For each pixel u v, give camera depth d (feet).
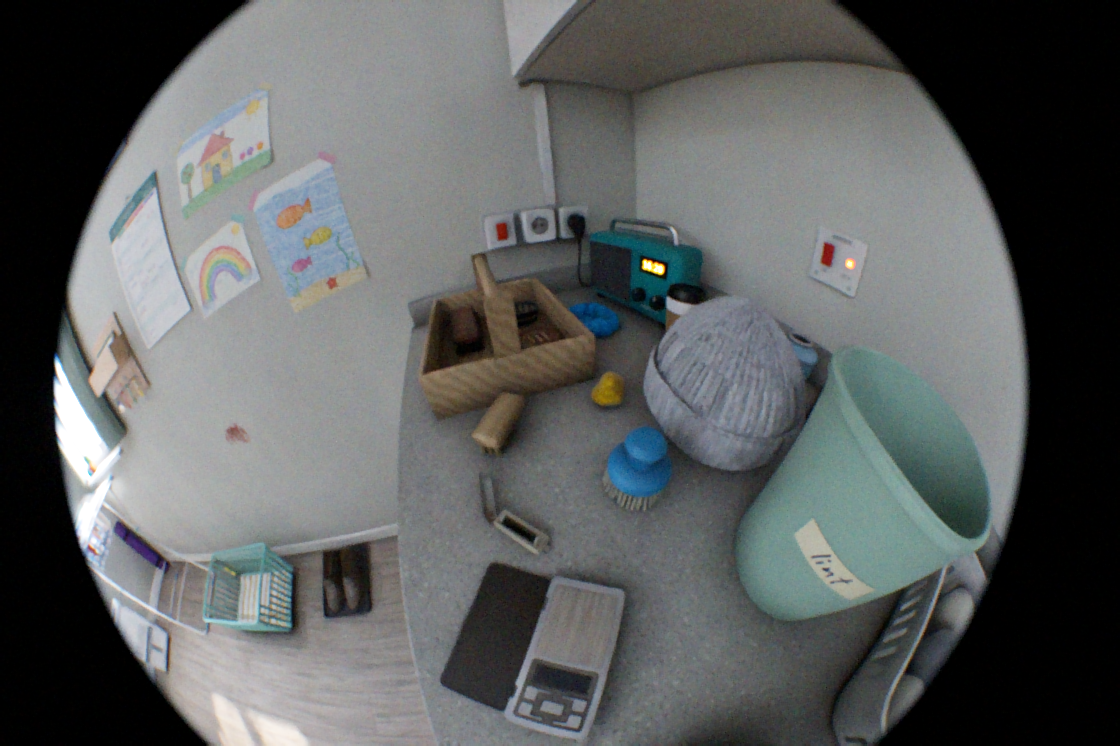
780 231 0.997
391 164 1.281
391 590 2.848
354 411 2.240
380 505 3.101
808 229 0.832
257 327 1.440
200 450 1.565
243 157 0.691
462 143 1.362
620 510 0.757
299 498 2.533
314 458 2.329
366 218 1.433
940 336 0.302
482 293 1.809
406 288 1.843
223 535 2.271
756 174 0.953
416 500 0.837
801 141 0.596
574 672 0.394
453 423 1.120
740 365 0.667
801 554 0.315
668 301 1.241
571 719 0.302
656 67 0.845
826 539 0.261
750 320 0.684
